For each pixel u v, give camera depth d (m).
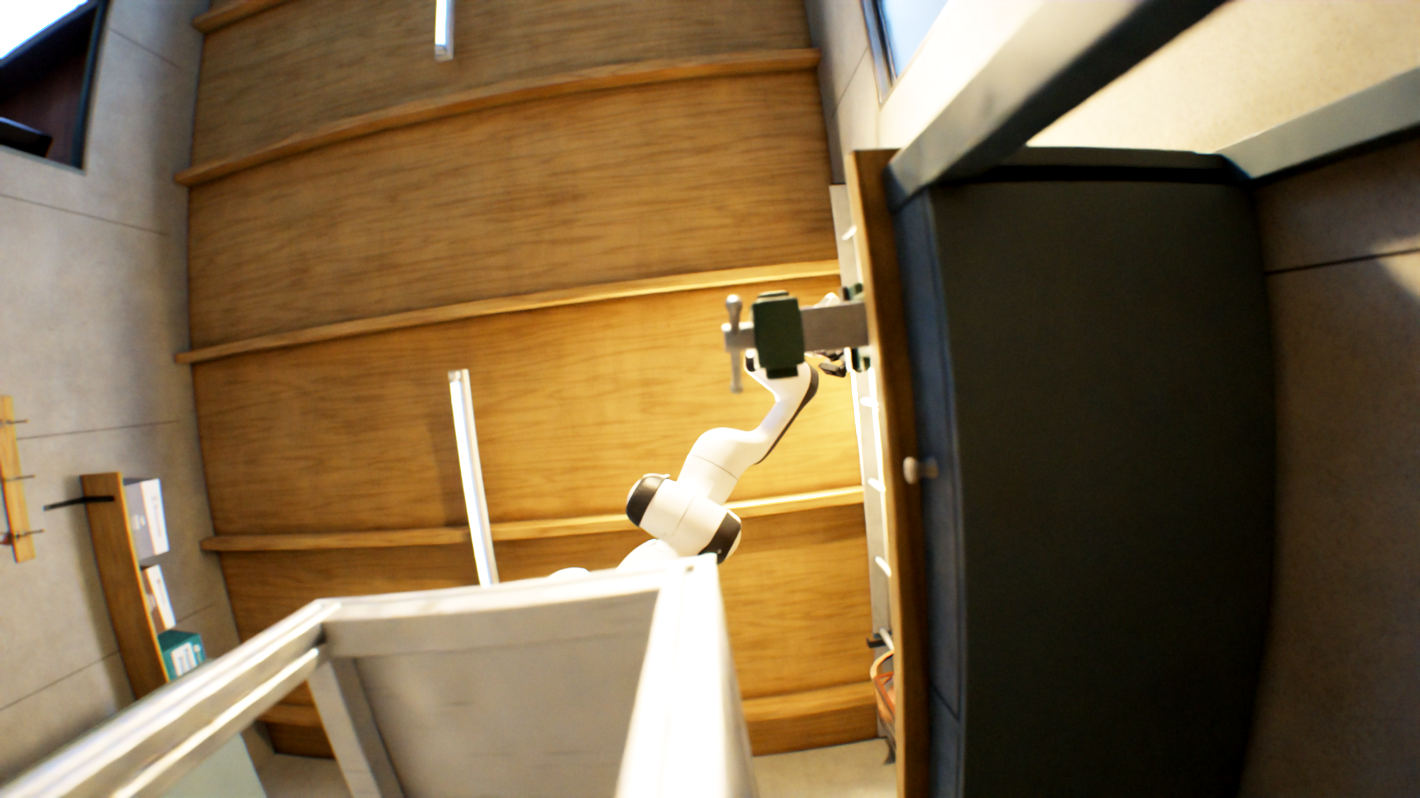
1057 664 0.484
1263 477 0.489
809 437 2.496
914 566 0.583
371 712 0.483
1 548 1.178
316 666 0.424
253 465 2.418
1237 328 0.484
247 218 2.393
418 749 0.489
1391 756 0.320
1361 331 0.397
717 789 0.203
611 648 0.493
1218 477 0.487
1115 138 0.738
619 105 2.444
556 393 2.460
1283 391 0.506
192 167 2.258
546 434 2.462
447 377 2.444
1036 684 0.484
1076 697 0.486
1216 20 0.497
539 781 0.493
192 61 2.299
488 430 2.454
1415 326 0.335
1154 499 0.484
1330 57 0.367
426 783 0.490
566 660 0.492
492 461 2.457
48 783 0.168
